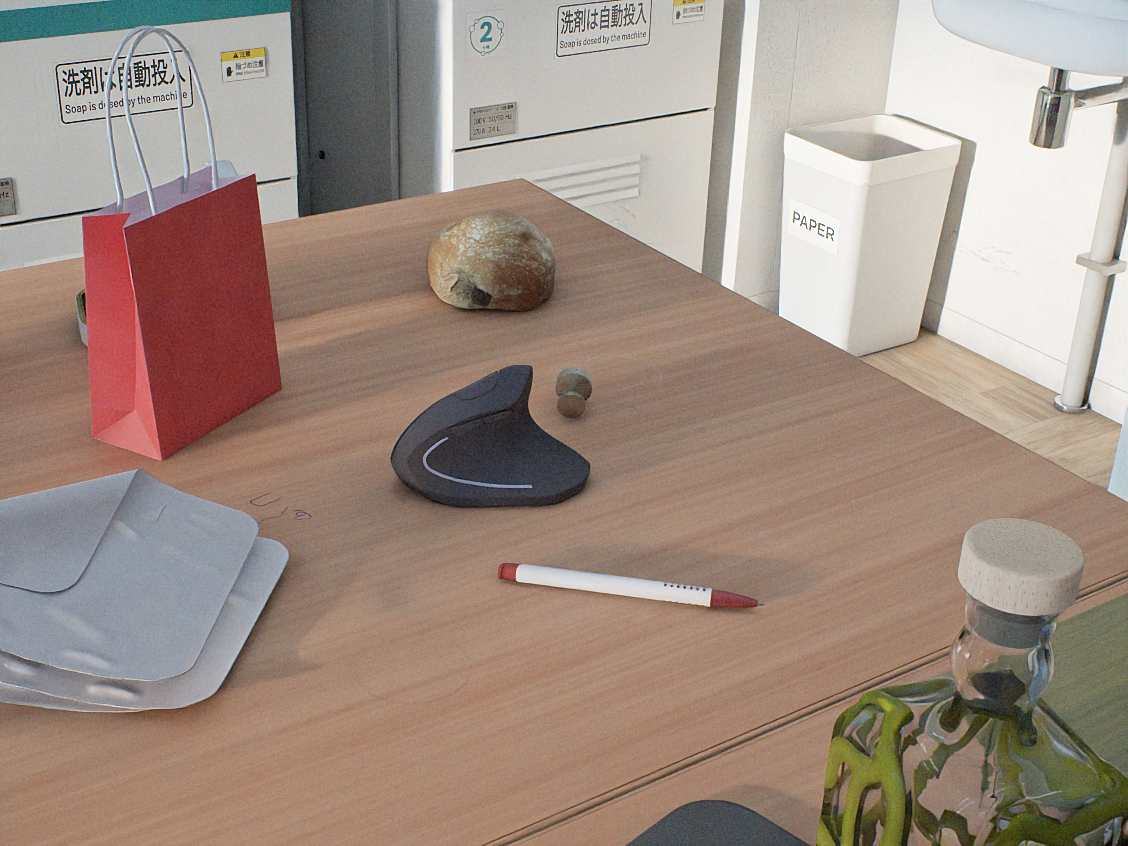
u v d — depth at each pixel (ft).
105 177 7.555
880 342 9.932
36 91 7.208
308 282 4.054
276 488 3.120
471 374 3.608
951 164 9.542
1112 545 3.039
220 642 2.622
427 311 3.916
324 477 3.165
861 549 2.994
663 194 9.565
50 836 2.236
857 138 10.006
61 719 2.465
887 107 10.180
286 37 7.784
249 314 3.359
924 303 10.025
